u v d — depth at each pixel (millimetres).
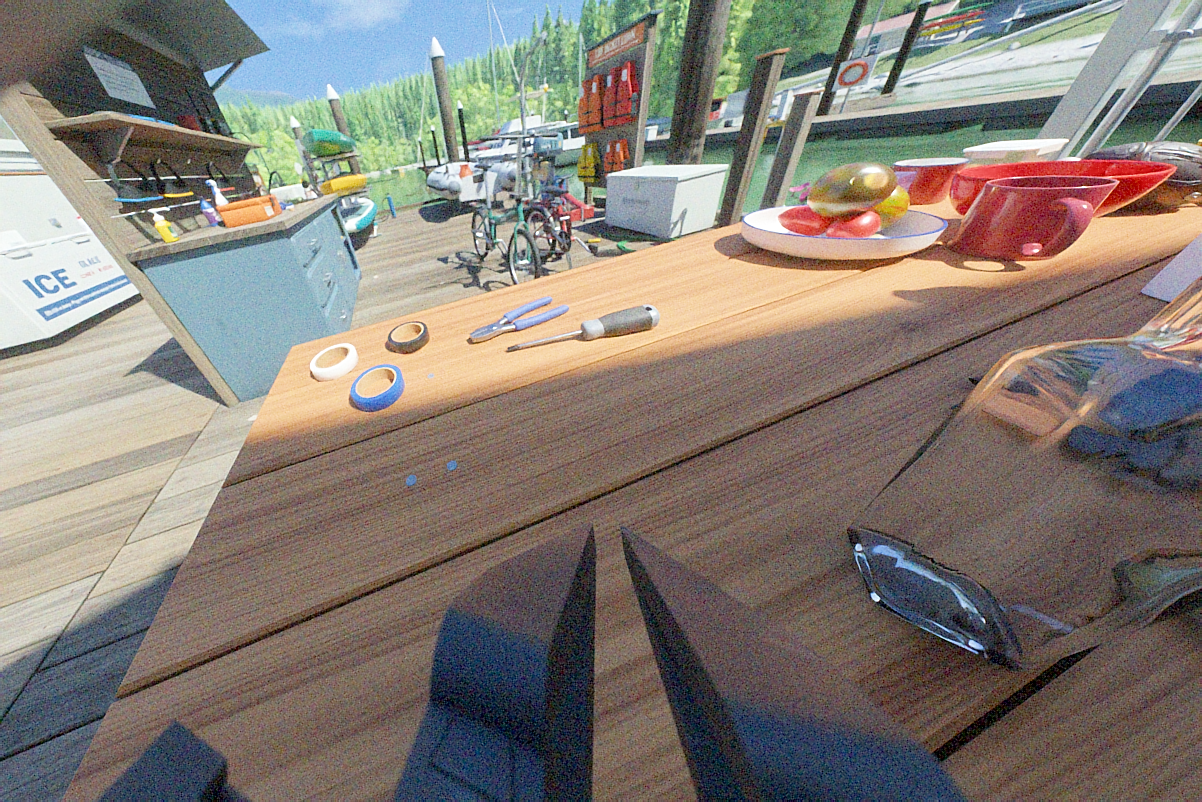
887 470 209
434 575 201
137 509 1115
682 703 61
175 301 1297
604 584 182
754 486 215
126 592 873
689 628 51
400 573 206
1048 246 353
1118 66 1113
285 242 1312
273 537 241
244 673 175
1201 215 407
